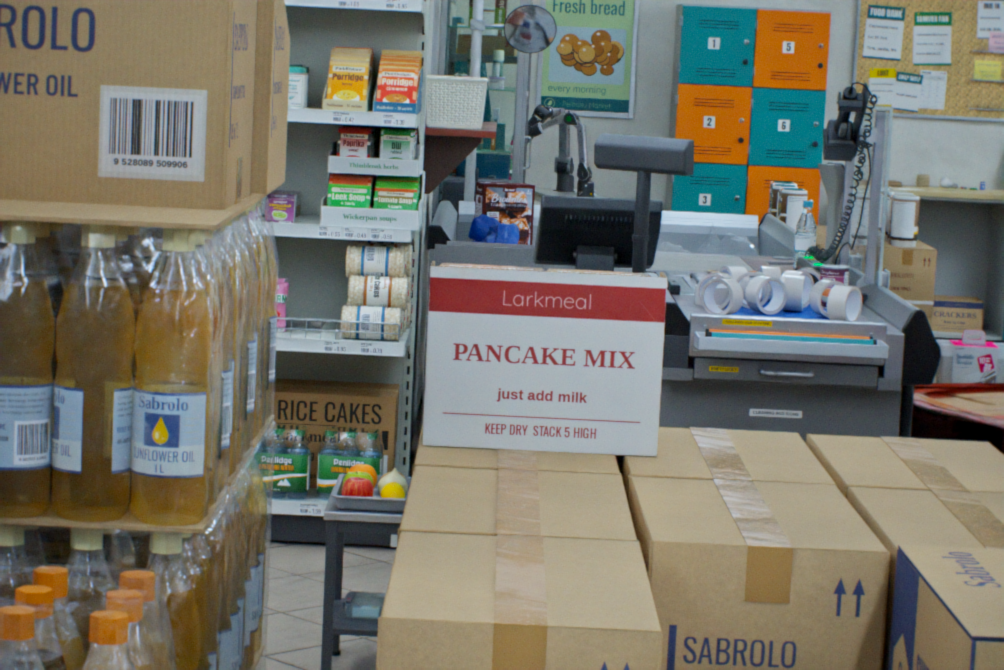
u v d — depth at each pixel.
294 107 7.431
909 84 13.545
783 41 13.066
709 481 2.958
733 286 6.015
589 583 2.356
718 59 13.077
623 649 2.178
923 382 5.886
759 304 6.112
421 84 7.726
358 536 7.452
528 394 3.103
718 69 13.082
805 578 2.581
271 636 6.314
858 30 13.506
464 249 7.910
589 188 12.255
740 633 2.587
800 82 13.092
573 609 2.244
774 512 2.771
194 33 2.552
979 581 2.396
